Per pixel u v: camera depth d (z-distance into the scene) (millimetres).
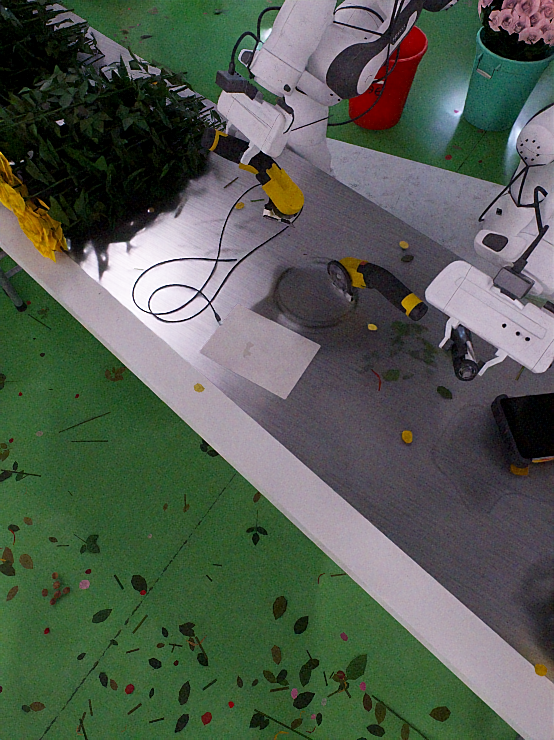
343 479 996
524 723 806
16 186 1178
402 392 1088
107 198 1354
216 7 3417
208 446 1931
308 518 958
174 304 1191
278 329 1159
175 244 1279
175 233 1297
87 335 2162
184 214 1328
